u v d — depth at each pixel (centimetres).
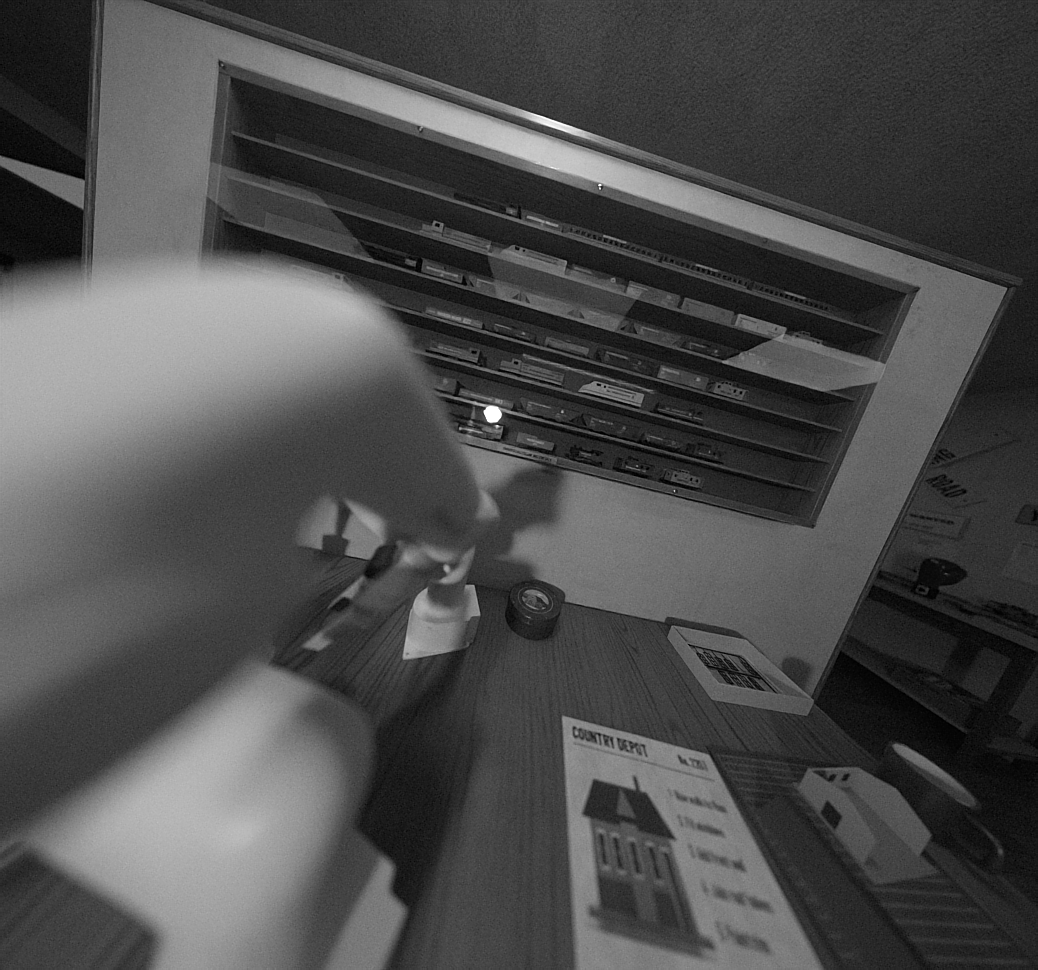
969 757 125.4
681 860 28.0
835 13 57.4
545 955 20.9
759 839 31.5
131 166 55.1
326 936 15.5
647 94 76.8
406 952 19.7
